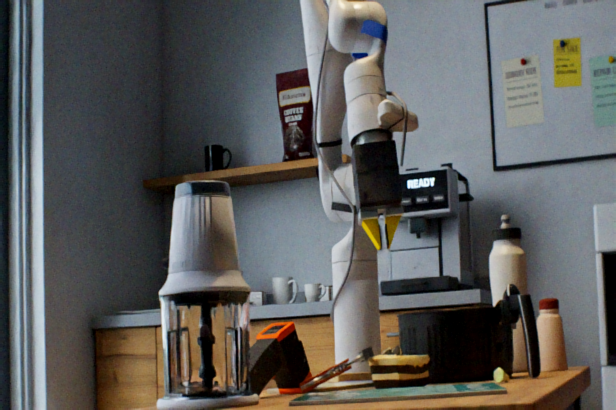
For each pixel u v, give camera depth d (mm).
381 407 1094
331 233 3889
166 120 4192
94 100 3676
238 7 4111
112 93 3807
